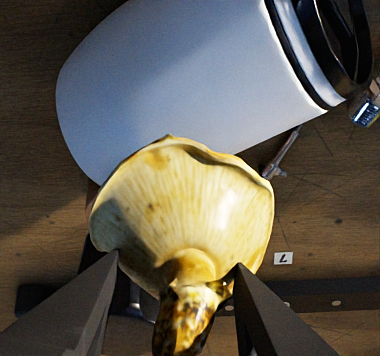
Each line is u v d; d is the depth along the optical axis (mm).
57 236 505
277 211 477
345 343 666
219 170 190
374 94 351
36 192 459
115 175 188
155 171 188
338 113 393
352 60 272
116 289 323
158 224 185
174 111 272
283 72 249
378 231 497
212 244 186
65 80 304
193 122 273
